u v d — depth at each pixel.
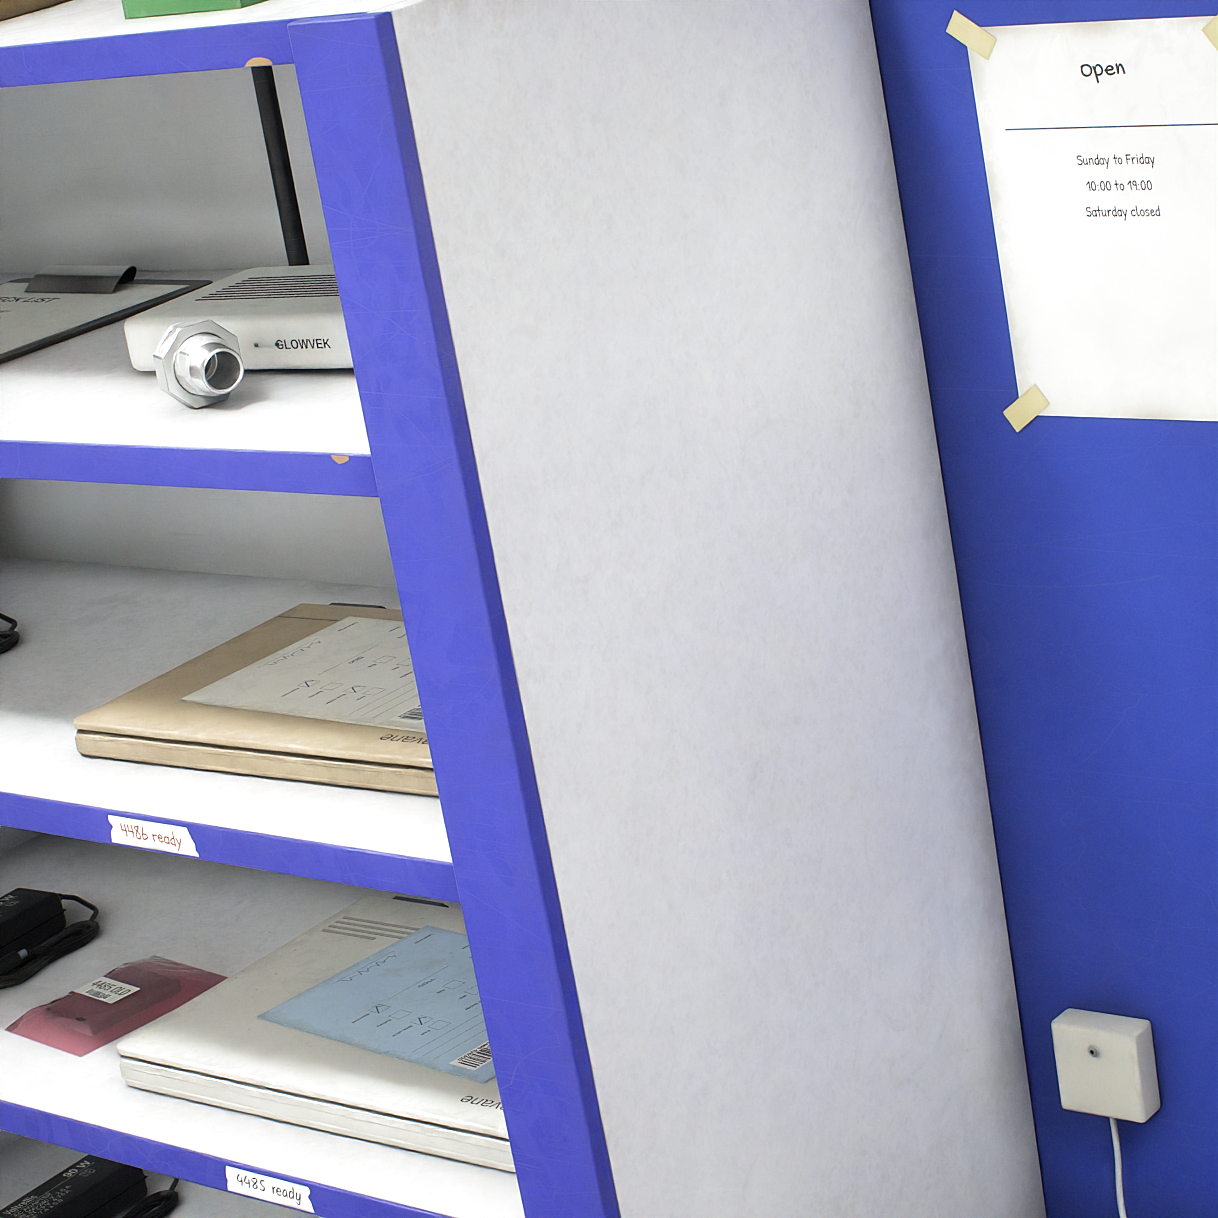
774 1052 1.795
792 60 1.754
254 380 1.848
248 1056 1.980
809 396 1.783
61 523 2.411
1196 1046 1.907
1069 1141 1.996
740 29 1.719
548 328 1.616
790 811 1.792
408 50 1.528
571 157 1.621
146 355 1.901
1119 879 1.903
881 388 1.834
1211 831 1.849
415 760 1.791
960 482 1.881
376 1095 1.896
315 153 1.565
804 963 1.811
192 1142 1.946
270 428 1.726
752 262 1.738
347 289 1.582
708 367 1.714
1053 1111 1.996
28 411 1.881
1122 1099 1.928
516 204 1.593
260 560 2.280
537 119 1.600
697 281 1.703
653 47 1.665
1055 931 1.948
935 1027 1.915
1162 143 1.717
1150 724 1.852
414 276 1.550
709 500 1.722
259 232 2.170
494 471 1.592
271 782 1.866
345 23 1.523
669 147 1.679
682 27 1.682
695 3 1.689
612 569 1.665
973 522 1.885
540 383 1.614
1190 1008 1.901
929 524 1.878
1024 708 1.907
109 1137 1.983
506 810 1.634
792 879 1.798
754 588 1.756
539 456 1.617
